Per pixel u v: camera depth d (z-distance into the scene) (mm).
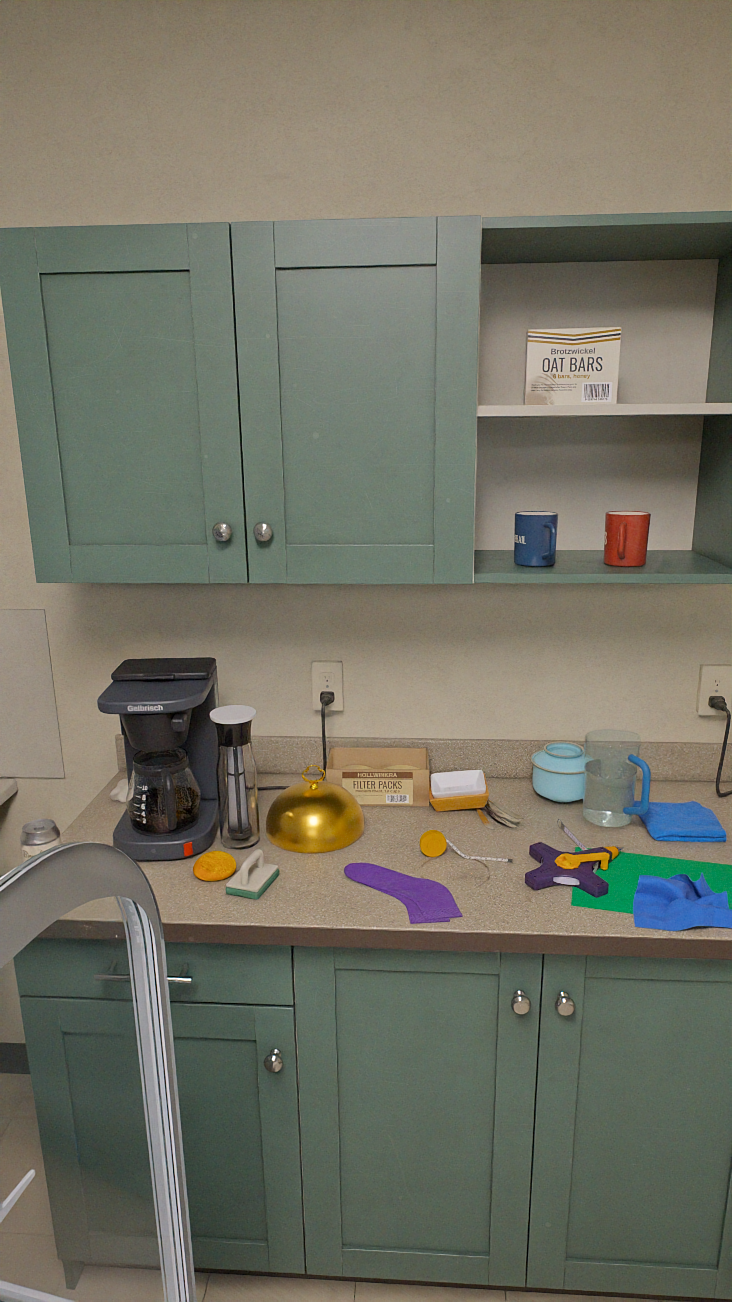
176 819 1508
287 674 1877
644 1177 1486
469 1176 1512
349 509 1446
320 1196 1537
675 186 1561
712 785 1840
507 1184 1501
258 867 1473
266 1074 1470
